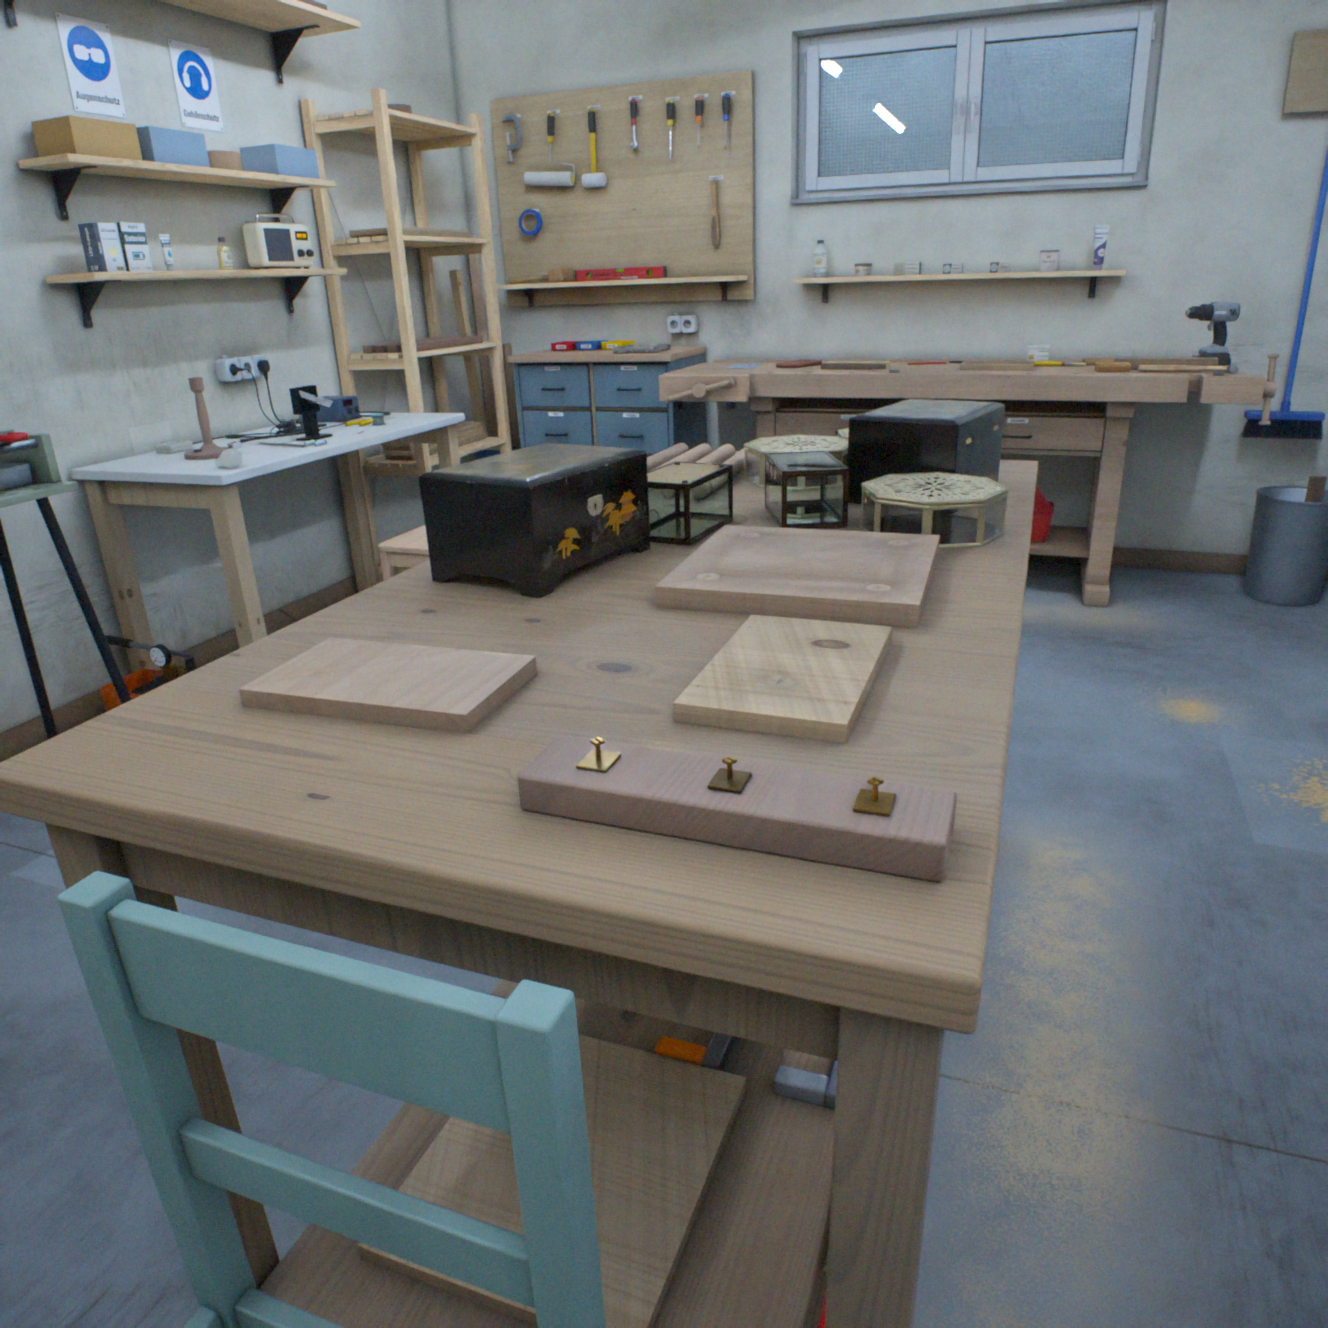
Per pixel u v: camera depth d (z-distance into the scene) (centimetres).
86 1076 158.2
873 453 153.6
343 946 188.9
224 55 315.9
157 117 295.1
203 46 307.7
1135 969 174.4
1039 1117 144.5
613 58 409.0
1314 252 337.9
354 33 372.2
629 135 414.6
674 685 90.1
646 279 421.9
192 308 316.1
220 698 91.0
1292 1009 162.9
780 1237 106.6
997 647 96.3
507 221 448.3
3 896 207.9
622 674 93.1
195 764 78.2
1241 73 334.9
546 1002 52.3
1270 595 358.0
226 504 266.0
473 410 454.9
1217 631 333.3
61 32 262.4
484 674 89.6
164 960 62.4
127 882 64.5
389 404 418.6
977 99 374.7
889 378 353.0
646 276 430.2
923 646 97.3
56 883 212.1
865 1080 58.8
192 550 327.1
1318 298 351.0
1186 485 390.1
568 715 84.7
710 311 434.0
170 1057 69.4
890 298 404.9
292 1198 67.9
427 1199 110.4
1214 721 267.8
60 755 80.6
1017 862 207.7
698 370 389.8
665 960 58.4
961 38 369.7
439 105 428.1
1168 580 389.0
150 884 81.9
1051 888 198.3
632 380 411.8
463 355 436.4
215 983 61.2
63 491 233.2
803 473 140.0
